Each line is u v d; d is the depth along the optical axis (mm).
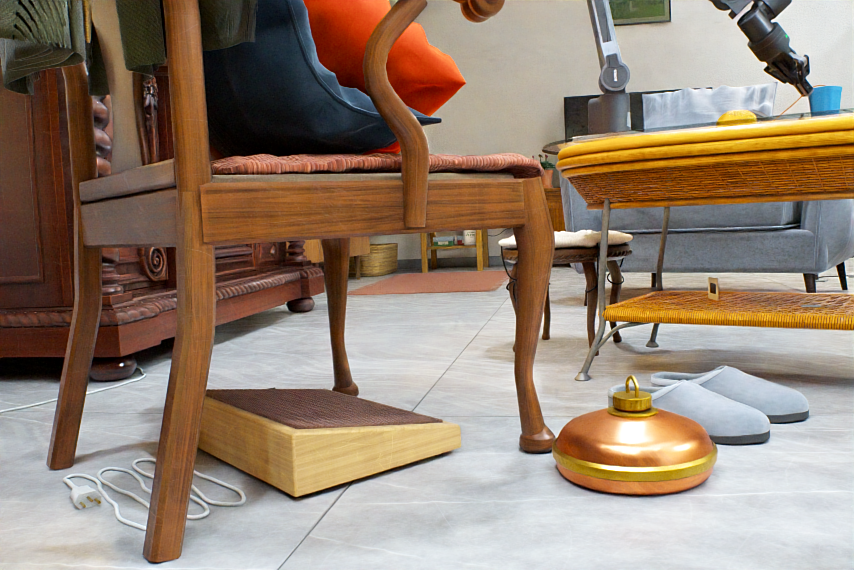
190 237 830
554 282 3947
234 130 1019
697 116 2980
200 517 935
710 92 3083
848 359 1684
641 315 1563
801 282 3364
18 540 885
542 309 1125
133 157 981
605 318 1611
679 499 927
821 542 782
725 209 2510
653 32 5119
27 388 1798
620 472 935
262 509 962
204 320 843
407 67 1077
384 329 2529
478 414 1383
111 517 952
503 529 867
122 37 884
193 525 917
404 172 975
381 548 831
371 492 1007
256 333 2574
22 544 873
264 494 1016
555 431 1250
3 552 851
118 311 1797
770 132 1298
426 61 1075
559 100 5282
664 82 5135
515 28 5295
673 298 1760
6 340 1840
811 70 4945
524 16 5275
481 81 5374
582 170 1565
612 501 933
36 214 1823
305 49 920
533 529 862
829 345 1861
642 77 5160
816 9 4903
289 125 974
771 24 1559
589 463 960
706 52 5064
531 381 1135
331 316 1525
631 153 1445
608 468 943
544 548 811
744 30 1573
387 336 2372
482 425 1308
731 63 5040
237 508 969
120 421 1444
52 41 723
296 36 914
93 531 907
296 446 972
